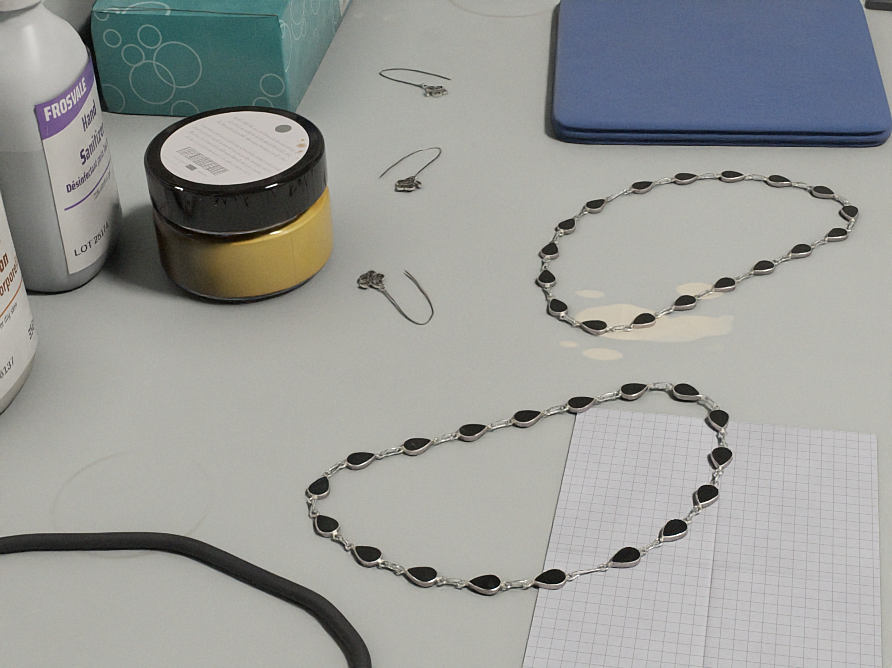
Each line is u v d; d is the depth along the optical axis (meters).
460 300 0.752
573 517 0.626
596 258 0.777
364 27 1.003
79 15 0.912
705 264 0.769
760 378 0.695
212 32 0.877
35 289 0.768
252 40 0.876
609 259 0.776
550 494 0.639
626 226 0.800
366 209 0.823
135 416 0.690
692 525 0.620
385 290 0.761
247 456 0.665
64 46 0.721
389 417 0.683
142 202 0.838
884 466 0.644
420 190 0.836
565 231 0.794
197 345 0.731
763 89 0.888
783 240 0.784
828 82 0.893
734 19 0.963
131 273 0.782
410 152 0.870
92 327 0.746
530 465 0.654
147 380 0.711
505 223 0.807
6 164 0.725
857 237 0.784
